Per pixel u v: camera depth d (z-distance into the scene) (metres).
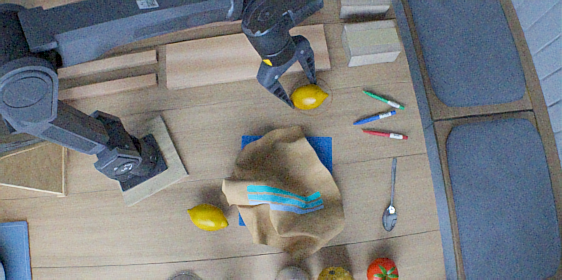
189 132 0.681
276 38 0.485
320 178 0.642
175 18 0.334
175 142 0.677
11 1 0.772
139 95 0.700
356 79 0.691
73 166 0.675
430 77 0.977
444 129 0.970
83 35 0.279
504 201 0.884
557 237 0.863
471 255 0.866
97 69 0.699
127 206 0.647
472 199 0.892
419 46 1.024
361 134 0.669
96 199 0.660
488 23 0.993
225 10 0.372
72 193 0.666
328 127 0.673
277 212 0.581
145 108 0.694
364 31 0.657
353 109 0.679
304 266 0.624
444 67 0.969
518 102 0.980
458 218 0.895
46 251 0.641
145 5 0.315
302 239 0.607
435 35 0.991
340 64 0.699
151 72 0.709
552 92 0.936
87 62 0.721
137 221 0.649
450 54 0.977
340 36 0.711
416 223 0.632
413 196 0.642
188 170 0.666
